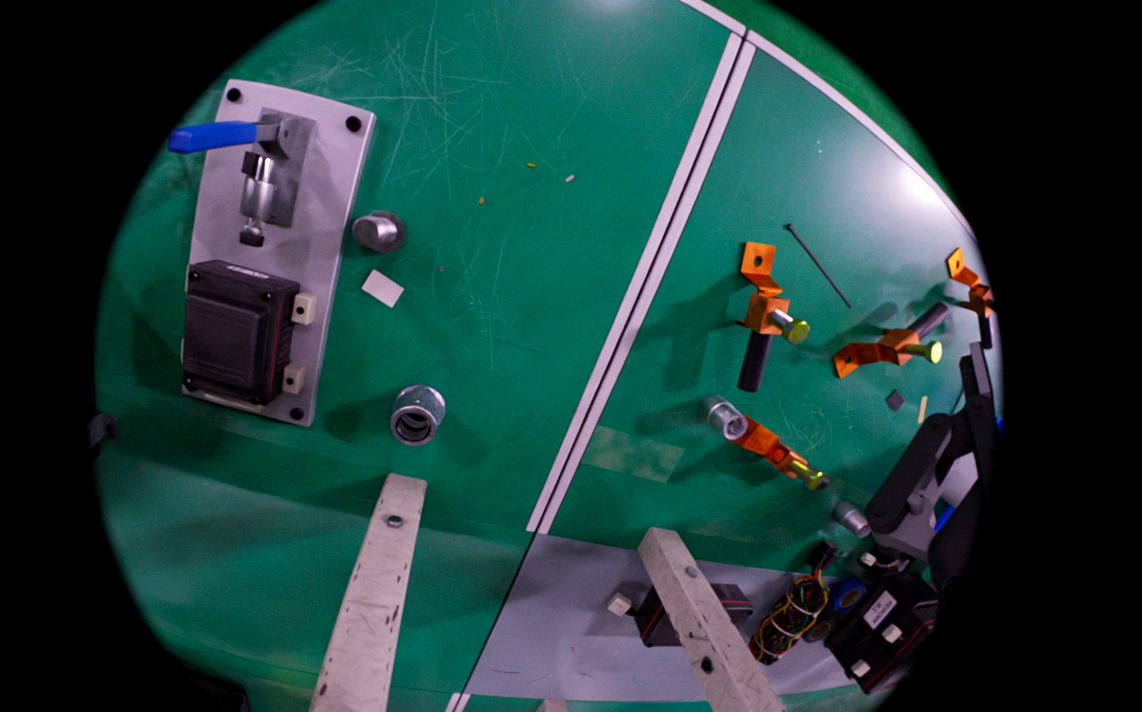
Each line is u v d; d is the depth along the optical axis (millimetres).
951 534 112
